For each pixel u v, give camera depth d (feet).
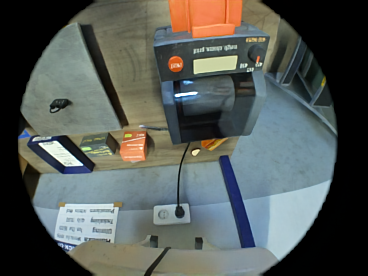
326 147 2.227
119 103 1.292
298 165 2.076
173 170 2.198
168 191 1.991
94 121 1.251
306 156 2.163
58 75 0.882
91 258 0.337
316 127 2.558
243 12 0.788
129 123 1.498
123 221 1.757
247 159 2.232
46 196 1.990
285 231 1.514
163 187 2.033
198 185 2.018
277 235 1.503
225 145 1.939
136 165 2.199
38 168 2.137
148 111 1.391
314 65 3.364
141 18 0.800
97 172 2.254
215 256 0.396
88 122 1.253
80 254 0.331
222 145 1.934
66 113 1.148
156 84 1.175
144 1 0.725
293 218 1.597
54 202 1.929
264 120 2.771
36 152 1.576
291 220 1.586
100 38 0.861
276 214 1.666
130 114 1.404
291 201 1.743
